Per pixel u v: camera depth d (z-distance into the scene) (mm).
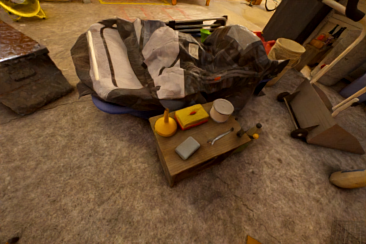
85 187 746
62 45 1450
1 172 725
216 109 614
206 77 803
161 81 726
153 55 912
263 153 1066
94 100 730
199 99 769
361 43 1480
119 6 2345
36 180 729
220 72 859
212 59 1034
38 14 1745
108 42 984
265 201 858
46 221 643
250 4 3955
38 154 804
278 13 1779
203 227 728
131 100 685
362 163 1171
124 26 1109
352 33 1529
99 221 674
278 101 1494
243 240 723
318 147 1196
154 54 909
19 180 717
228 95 1065
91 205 705
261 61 905
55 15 1801
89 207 699
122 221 688
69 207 686
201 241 693
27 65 818
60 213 668
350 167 1125
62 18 1785
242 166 972
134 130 999
